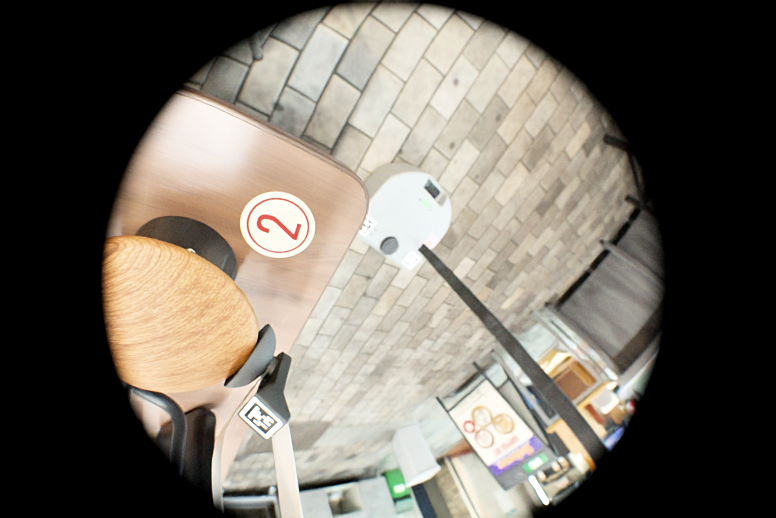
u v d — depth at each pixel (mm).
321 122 732
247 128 112
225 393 221
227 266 134
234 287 98
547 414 2931
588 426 407
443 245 1209
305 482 2773
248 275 160
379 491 3036
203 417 207
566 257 1667
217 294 93
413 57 695
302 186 139
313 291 186
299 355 1333
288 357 138
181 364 100
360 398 1848
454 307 1547
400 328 1489
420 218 879
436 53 705
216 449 81
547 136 1022
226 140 112
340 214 157
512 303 1772
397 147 858
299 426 1825
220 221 134
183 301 87
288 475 92
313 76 649
